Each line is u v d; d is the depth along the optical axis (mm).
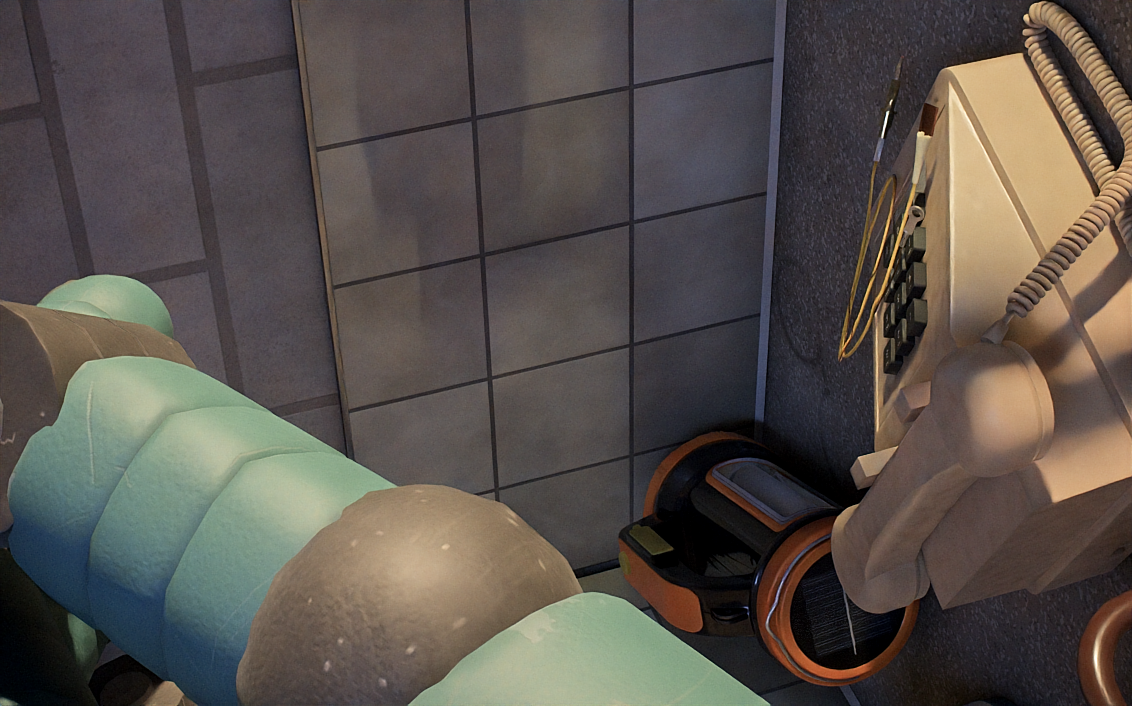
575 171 1064
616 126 1056
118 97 949
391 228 1043
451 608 81
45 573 93
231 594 85
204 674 86
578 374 1153
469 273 1080
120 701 148
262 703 82
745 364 1198
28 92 930
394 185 1027
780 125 1093
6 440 94
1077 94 755
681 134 1075
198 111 970
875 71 946
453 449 1154
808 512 1024
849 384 1067
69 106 943
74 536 90
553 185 1064
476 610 81
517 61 1009
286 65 972
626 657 79
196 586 86
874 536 749
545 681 77
